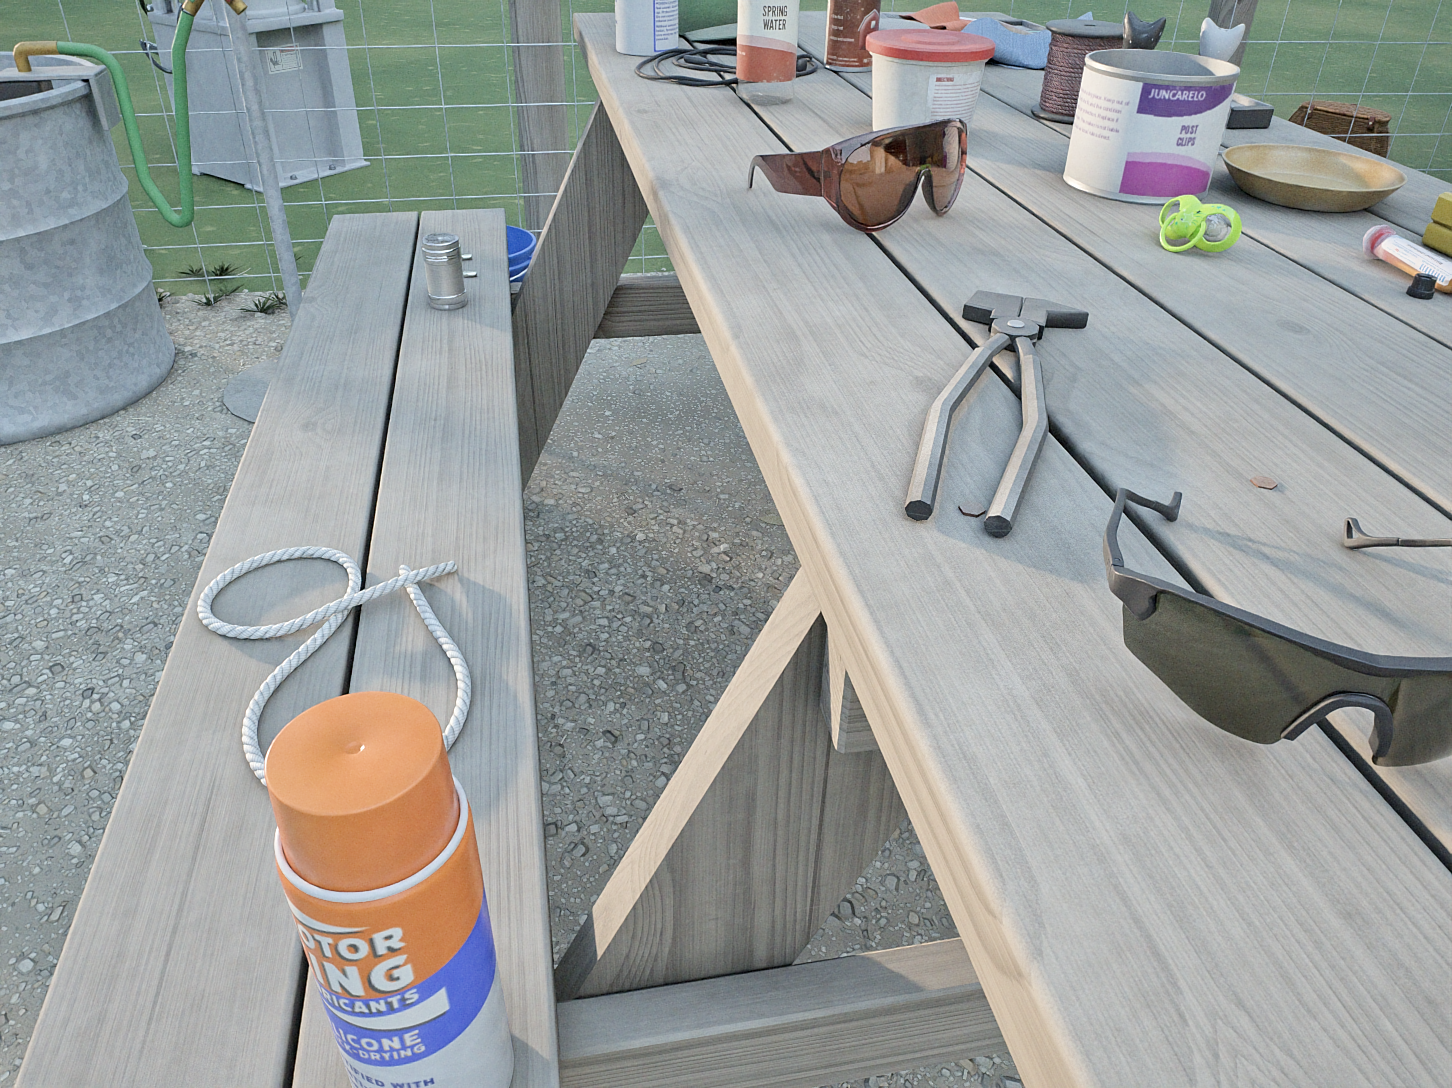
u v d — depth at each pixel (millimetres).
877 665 390
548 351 1647
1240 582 430
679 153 973
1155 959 286
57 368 1993
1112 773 342
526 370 1657
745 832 596
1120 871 310
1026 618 409
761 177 912
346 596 899
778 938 659
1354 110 3831
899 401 561
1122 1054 263
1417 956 287
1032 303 650
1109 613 413
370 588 890
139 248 2161
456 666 830
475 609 904
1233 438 534
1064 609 414
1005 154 995
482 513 1029
